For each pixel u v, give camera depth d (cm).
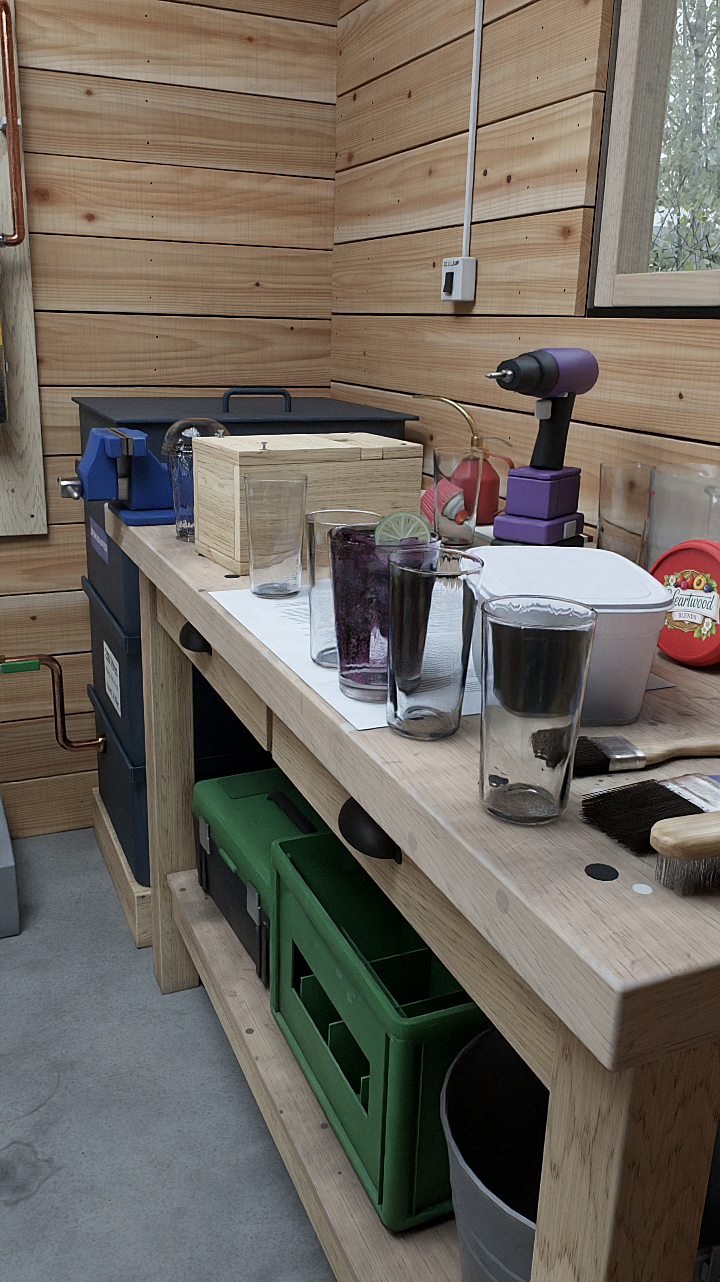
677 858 53.4
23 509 213.8
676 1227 59.7
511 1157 103.7
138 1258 132.0
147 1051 169.3
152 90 202.9
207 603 109.5
